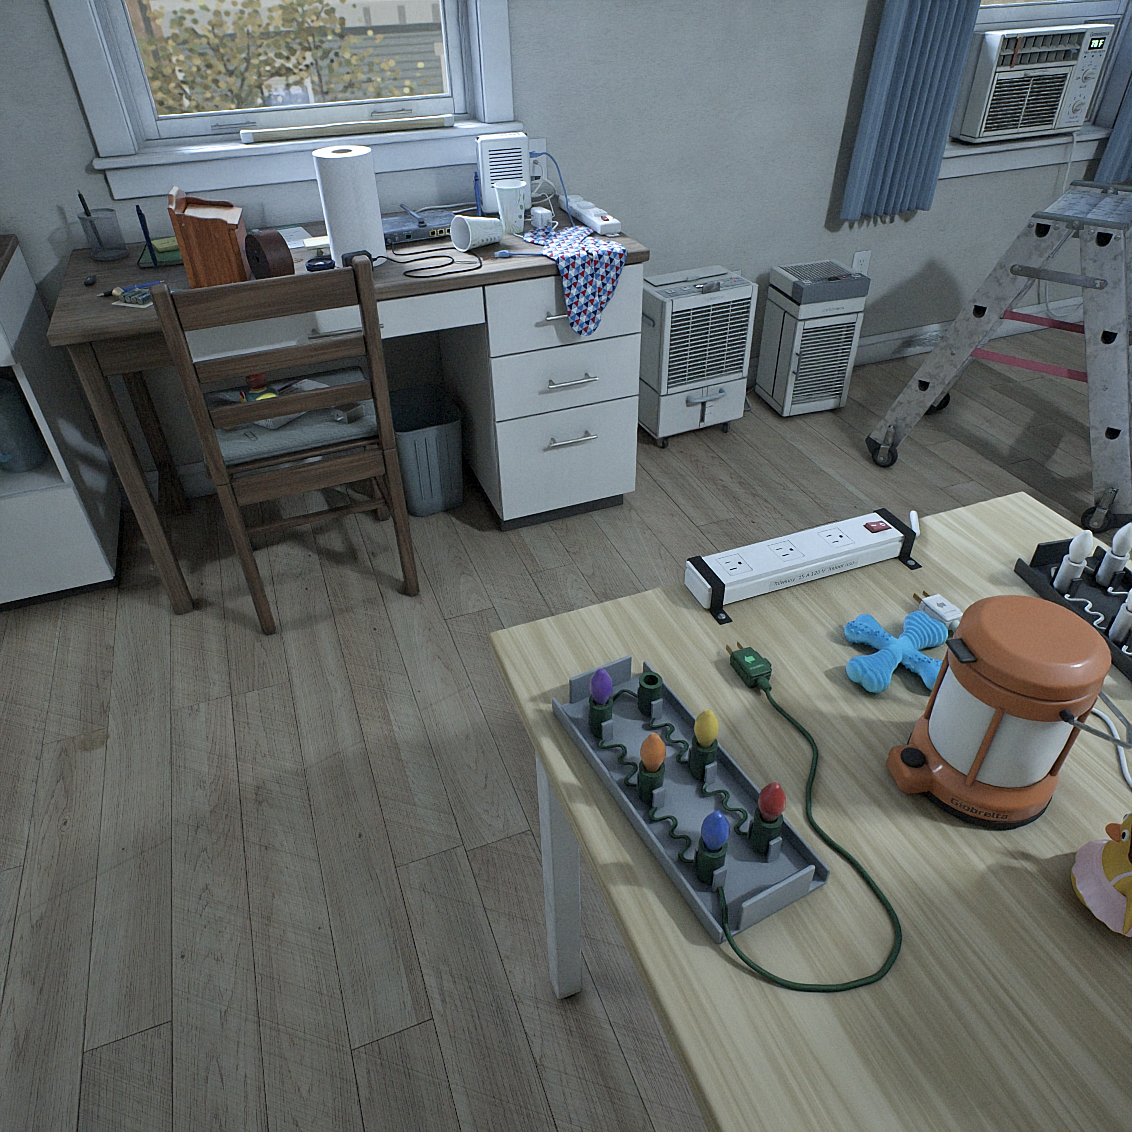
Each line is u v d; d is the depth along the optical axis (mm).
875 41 2496
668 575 2174
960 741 674
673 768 745
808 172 2660
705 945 620
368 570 2217
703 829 618
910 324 3177
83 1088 1227
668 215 2571
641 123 2382
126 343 1689
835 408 2903
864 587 952
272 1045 1269
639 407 2706
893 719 793
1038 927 626
